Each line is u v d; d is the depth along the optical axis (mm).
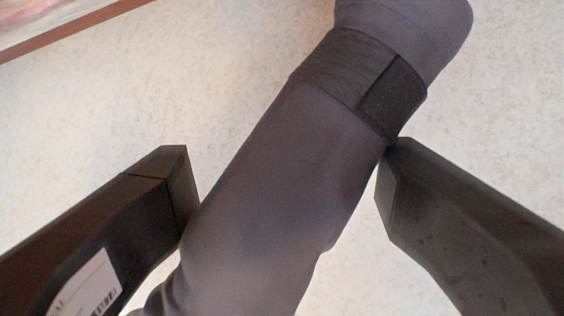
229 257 79
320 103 81
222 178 91
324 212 82
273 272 81
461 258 67
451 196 69
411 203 78
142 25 184
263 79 169
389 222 89
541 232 58
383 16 80
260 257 79
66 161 188
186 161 98
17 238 191
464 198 68
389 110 81
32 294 53
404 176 77
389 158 88
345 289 156
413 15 78
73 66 190
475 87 151
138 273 81
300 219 81
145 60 182
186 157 98
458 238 67
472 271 64
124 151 181
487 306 62
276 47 169
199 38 177
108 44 187
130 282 78
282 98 89
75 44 191
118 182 82
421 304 150
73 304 61
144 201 78
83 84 189
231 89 172
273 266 80
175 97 178
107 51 187
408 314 151
